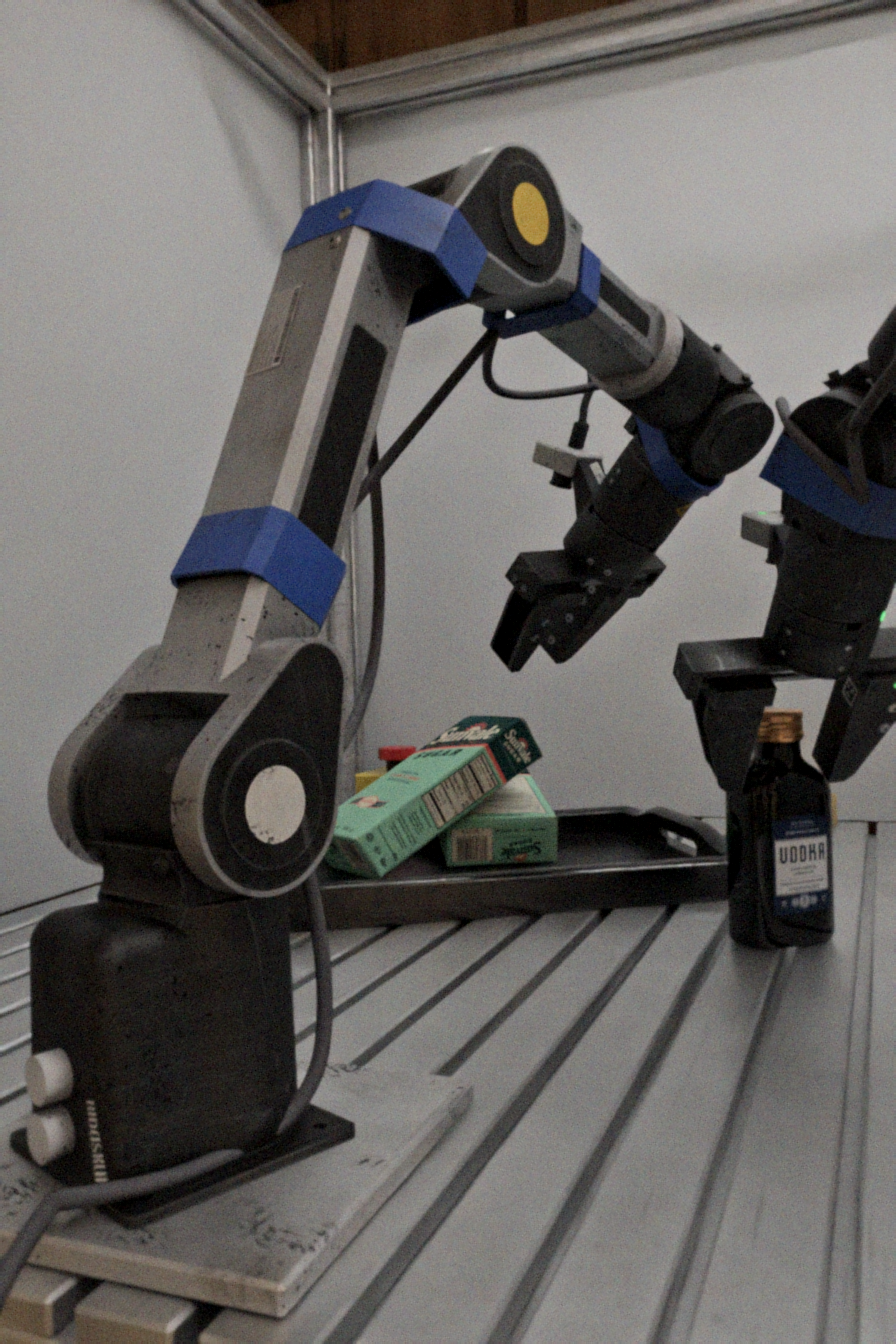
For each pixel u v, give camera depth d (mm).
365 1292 327
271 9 1972
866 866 945
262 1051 387
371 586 1286
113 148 954
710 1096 453
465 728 950
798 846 660
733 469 713
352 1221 349
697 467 696
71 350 898
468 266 460
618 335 597
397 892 744
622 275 1173
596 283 574
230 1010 379
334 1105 430
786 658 600
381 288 449
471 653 1243
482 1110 446
